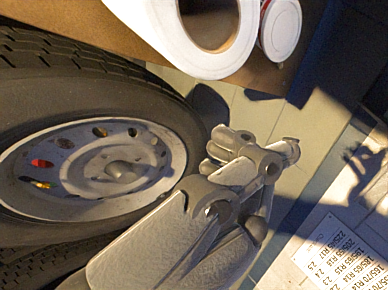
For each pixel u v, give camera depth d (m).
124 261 0.068
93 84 0.402
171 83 0.916
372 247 0.631
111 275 0.067
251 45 0.304
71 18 0.244
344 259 0.686
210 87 0.803
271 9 0.327
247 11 0.268
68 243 1.130
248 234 0.100
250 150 0.105
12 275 1.017
